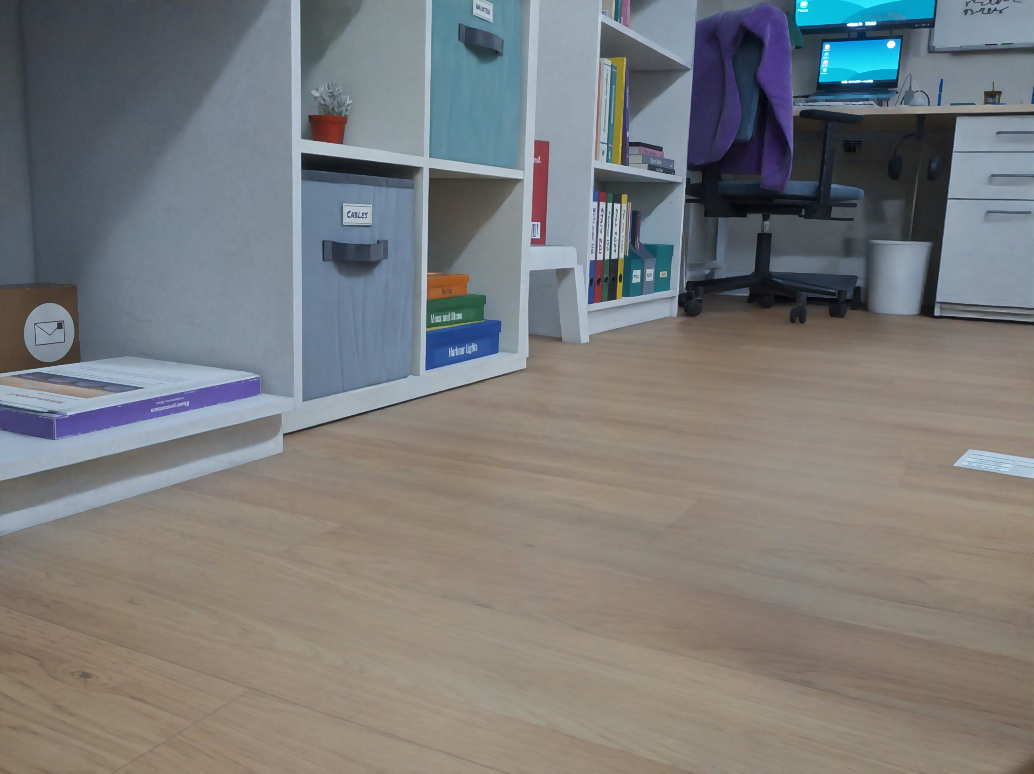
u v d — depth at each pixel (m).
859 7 3.746
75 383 1.044
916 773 0.529
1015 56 3.729
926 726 0.580
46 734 0.538
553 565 0.830
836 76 3.844
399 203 1.465
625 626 0.709
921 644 0.696
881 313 3.543
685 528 0.944
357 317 1.399
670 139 3.058
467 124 1.619
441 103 1.538
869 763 0.538
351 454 1.190
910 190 3.970
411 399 1.561
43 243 1.319
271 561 0.816
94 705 0.571
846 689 0.624
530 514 0.972
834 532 0.948
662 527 0.945
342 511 0.960
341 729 0.554
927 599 0.782
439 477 1.098
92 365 1.166
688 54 2.993
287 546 0.854
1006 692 0.627
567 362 2.034
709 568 0.836
